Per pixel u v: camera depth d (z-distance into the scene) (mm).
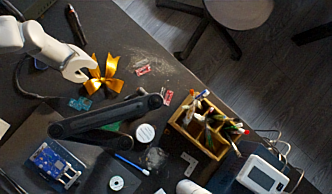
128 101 951
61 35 1201
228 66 2108
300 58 2207
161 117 1257
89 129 927
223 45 2107
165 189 1249
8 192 1144
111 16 1238
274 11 2185
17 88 1156
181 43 2055
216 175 1253
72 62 1007
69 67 1010
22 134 1160
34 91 1175
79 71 1105
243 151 1214
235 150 1194
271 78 2161
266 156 1159
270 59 2165
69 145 1188
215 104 1300
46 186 1168
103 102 1219
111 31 1235
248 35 2143
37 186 1162
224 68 2102
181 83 1278
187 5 1950
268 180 1108
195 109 1236
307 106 2202
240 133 1210
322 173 2202
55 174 1151
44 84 1182
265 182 1105
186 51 1950
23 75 1170
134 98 957
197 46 2074
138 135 1216
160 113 1257
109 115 938
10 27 817
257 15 1615
